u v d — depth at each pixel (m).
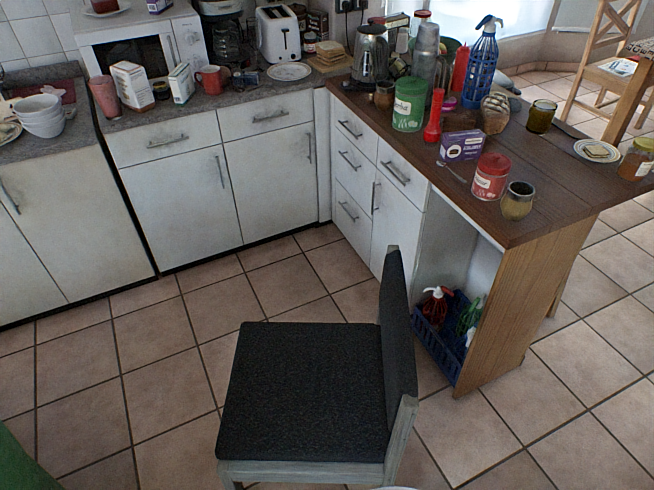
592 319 2.110
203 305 2.201
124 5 1.791
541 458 1.657
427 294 1.973
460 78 1.783
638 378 1.889
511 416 1.775
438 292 1.843
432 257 1.799
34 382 1.912
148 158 1.824
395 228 1.819
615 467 1.631
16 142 1.617
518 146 1.516
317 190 2.347
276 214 2.326
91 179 1.763
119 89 1.695
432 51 1.548
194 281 2.316
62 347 2.035
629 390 1.848
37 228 1.790
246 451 1.257
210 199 2.084
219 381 1.902
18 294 1.938
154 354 2.002
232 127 1.904
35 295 1.979
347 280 2.307
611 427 1.738
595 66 3.127
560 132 1.579
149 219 2.006
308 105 2.002
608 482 1.595
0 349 2.032
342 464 1.284
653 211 2.675
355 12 2.122
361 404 1.340
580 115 3.537
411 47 1.992
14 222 1.736
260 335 1.529
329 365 1.438
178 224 2.092
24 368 1.959
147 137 1.768
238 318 2.141
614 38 3.153
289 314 2.154
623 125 2.852
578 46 3.978
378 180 1.821
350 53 2.116
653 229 2.559
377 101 1.678
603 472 1.619
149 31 1.694
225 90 1.860
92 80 1.599
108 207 1.870
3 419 1.794
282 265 2.391
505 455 1.667
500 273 1.298
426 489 1.586
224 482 1.336
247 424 1.304
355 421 1.304
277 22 1.914
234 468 1.280
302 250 2.475
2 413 1.811
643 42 2.568
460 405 1.810
